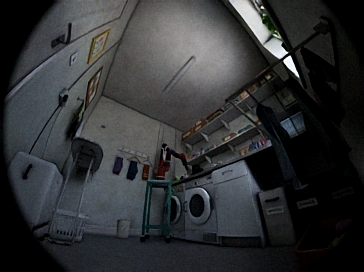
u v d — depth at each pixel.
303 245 0.249
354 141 0.473
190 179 1.927
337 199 0.624
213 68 2.102
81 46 0.726
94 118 2.120
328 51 0.314
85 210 1.412
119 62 1.925
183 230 1.593
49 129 0.776
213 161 2.476
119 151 2.177
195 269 0.601
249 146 1.979
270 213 0.968
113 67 1.984
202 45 1.784
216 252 0.928
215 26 1.557
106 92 2.400
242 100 2.061
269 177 1.554
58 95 0.736
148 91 2.457
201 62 2.013
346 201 0.571
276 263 0.515
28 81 0.369
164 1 1.284
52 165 0.439
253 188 1.182
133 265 0.610
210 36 1.673
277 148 0.482
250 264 0.584
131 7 1.190
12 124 0.361
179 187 2.027
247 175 1.226
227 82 2.333
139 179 2.177
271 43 1.290
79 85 1.063
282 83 1.758
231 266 0.600
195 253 0.936
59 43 0.474
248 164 1.357
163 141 2.973
